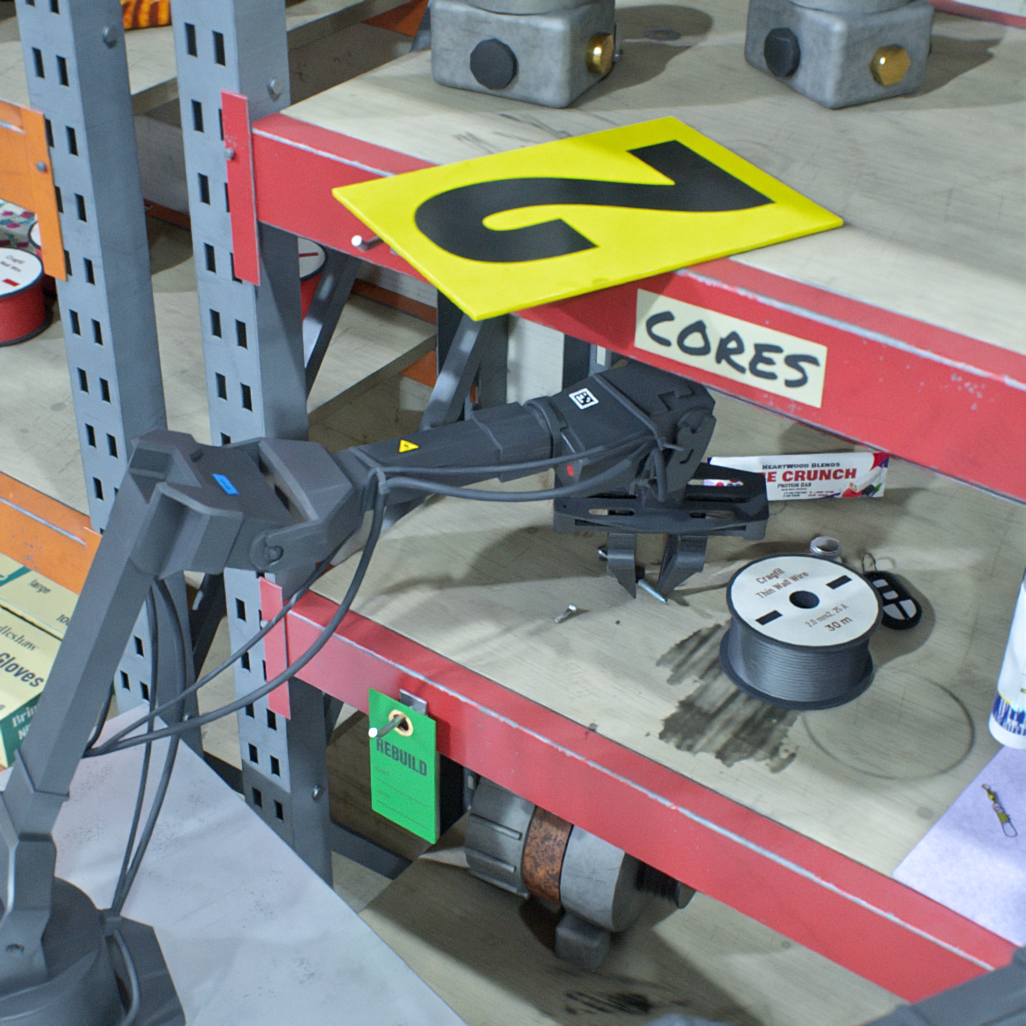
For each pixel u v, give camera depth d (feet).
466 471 3.380
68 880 4.217
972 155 3.477
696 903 5.239
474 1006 4.917
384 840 7.526
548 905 5.227
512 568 4.416
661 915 5.199
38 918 3.487
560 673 4.083
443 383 4.728
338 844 5.082
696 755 3.859
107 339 4.203
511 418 3.580
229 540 3.209
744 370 3.066
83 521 4.789
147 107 4.273
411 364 5.806
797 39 3.663
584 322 3.246
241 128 3.559
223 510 3.177
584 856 4.852
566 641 4.180
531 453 3.544
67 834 4.342
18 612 6.259
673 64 3.870
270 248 3.777
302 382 4.043
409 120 3.596
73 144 4.105
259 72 3.550
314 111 3.630
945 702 4.012
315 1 4.775
